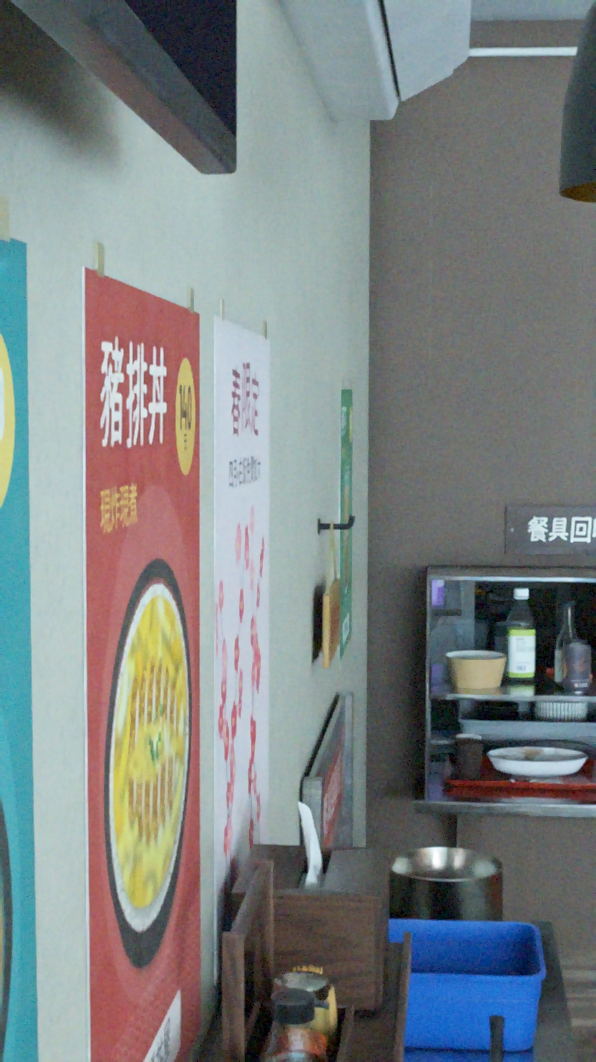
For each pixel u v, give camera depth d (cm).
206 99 77.4
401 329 400.4
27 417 79.5
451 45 242.9
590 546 399.2
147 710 111.9
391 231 398.7
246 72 162.5
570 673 382.6
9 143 76.4
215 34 80.1
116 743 101.6
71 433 89.7
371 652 407.3
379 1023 143.1
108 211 98.6
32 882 81.3
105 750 98.4
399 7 205.6
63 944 88.8
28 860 80.5
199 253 134.0
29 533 80.2
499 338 398.3
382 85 241.8
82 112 91.3
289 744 213.4
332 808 264.5
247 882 147.5
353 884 147.0
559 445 398.9
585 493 399.2
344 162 307.2
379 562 405.3
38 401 82.5
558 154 393.5
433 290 398.9
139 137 107.9
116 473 100.8
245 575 164.4
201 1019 139.1
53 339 85.4
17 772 78.3
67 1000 89.8
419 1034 237.7
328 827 256.2
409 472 402.9
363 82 239.2
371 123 397.2
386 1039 139.4
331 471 282.1
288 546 209.4
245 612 164.7
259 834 178.7
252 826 172.3
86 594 92.9
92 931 95.1
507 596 1250.1
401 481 403.3
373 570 405.6
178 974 125.7
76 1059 92.1
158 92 66.2
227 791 152.6
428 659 381.9
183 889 127.8
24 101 79.0
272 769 193.2
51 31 54.9
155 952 115.7
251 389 167.7
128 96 66.6
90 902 94.5
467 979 235.1
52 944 86.4
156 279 114.8
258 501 174.7
